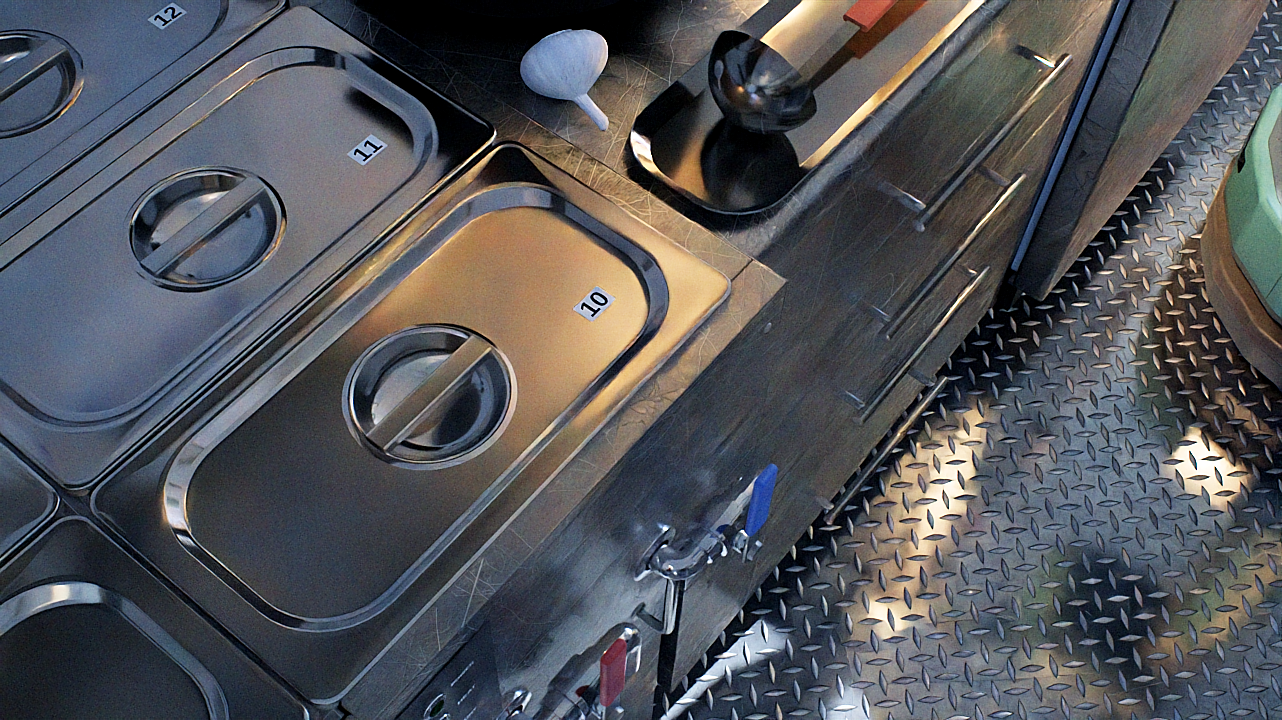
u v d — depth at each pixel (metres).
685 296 0.805
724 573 1.414
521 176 0.850
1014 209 1.587
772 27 1.007
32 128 0.868
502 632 0.755
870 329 1.335
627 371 0.776
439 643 0.694
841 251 1.101
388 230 0.824
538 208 0.846
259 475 0.743
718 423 0.869
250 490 0.738
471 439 0.780
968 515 1.792
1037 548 1.769
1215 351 1.940
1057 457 1.842
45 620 0.696
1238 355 1.938
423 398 0.768
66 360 0.779
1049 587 1.741
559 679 0.850
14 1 0.928
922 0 1.027
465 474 0.747
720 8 1.018
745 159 0.939
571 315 0.804
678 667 1.490
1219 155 2.136
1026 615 1.720
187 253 0.820
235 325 0.793
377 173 0.857
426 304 0.806
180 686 0.680
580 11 0.989
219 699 0.671
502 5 0.974
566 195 0.842
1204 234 1.982
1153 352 1.936
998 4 1.034
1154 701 1.665
